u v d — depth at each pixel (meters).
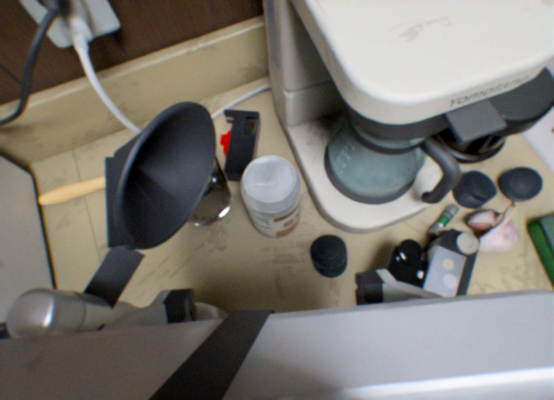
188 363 0.075
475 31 0.216
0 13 0.340
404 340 0.092
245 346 0.083
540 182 0.441
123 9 0.386
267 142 0.506
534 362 0.080
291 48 0.340
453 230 0.391
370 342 0.092
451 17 0.221
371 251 0.442
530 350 0.084
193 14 0.427
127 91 0.461
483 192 0.443
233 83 0.532
